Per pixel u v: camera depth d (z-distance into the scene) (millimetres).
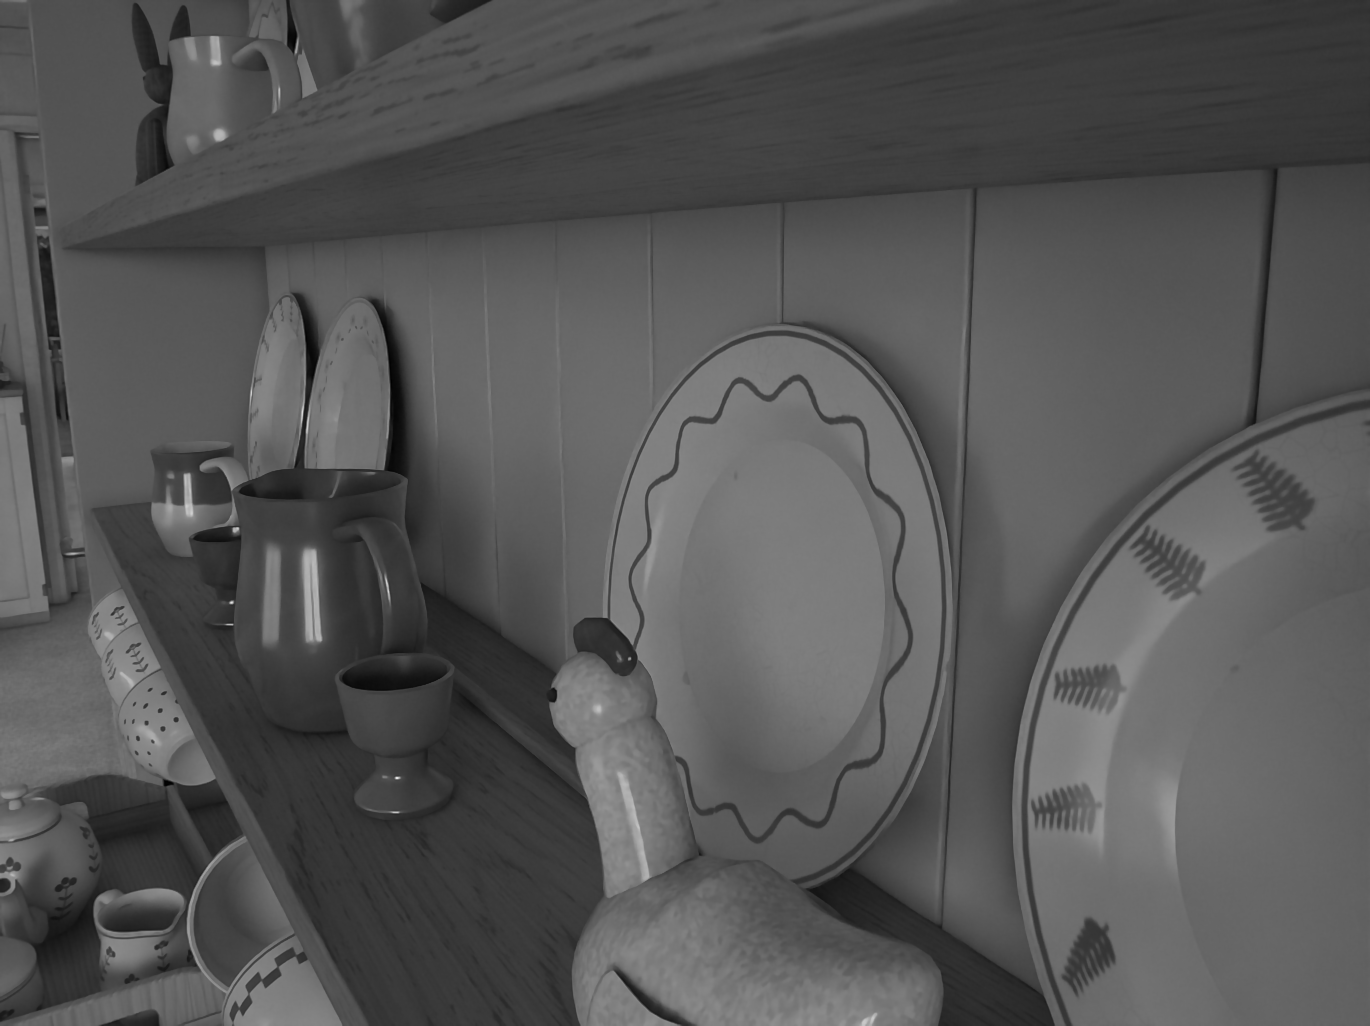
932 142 211
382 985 363
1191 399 289
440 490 777
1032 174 286
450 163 248
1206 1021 270
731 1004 251
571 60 157
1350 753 250
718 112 168
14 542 4477
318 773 518
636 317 524
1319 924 253
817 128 189
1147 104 158
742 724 441
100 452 1094
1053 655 306
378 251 831
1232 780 274
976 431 354
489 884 424
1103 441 314
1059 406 325
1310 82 136
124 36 1040
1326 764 255
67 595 4923
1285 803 262
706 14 129
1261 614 268
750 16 122
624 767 292
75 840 954
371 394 851
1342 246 251
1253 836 268
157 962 826
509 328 647
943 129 190
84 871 953
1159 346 295
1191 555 275
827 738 399
